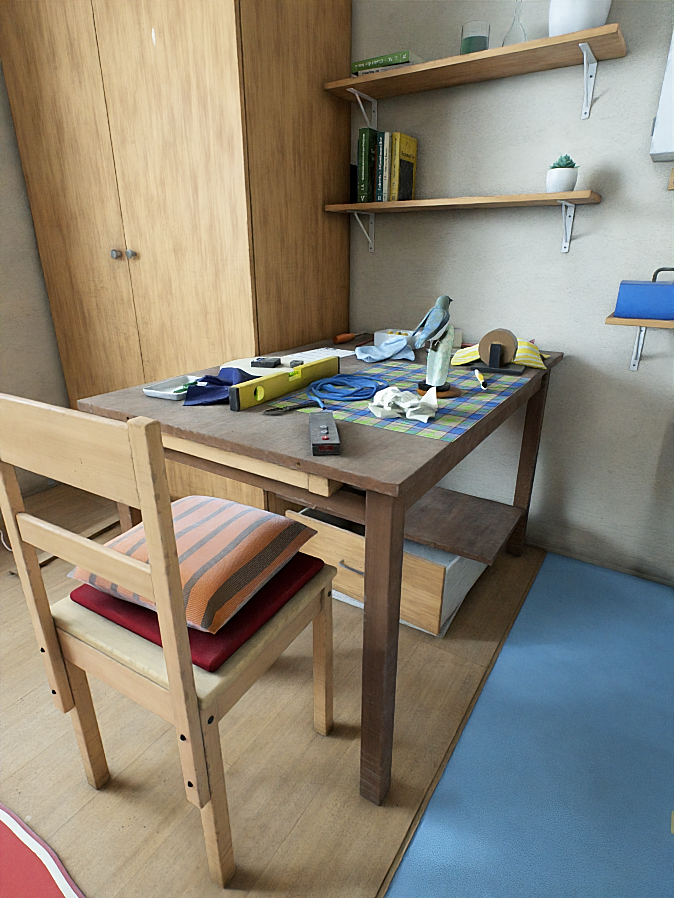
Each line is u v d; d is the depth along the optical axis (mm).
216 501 1055
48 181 1970
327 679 1124
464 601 1637
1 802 1040
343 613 1583
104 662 850
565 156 1423
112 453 615
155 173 1652
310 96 1630
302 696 1288
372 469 767
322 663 1103
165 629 676
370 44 1721
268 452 843
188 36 1427
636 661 1406
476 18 1532
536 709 1259
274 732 1191
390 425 957
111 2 1538
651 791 1068
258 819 1009
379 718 947
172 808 1029
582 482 1779
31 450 712
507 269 1701
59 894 884
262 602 905
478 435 1151
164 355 1906
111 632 865
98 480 649
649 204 1441
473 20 1538
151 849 958
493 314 1770
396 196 1683
